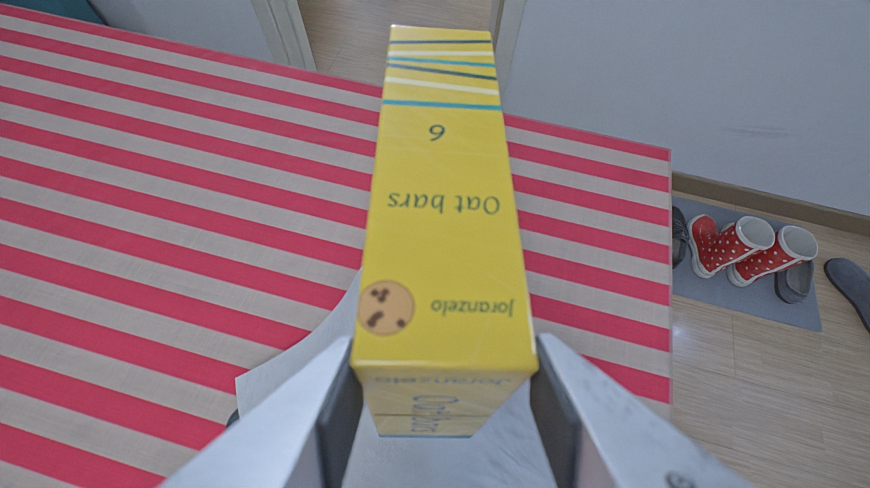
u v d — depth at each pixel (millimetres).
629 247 483
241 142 539
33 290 439
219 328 426
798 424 1087
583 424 71
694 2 906
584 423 71
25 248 461
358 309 100
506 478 256
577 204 509
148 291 442
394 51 164
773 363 1159
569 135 561
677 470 60
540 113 1307
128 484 360
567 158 543
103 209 487
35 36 623
